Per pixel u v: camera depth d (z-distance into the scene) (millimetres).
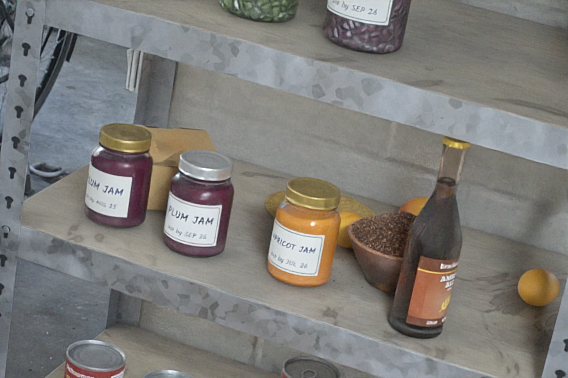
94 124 5299
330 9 1725
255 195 2067
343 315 1777
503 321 1828
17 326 3889
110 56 6011
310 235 1798
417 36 1818
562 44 1893
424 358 1717
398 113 1648
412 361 1724
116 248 1845
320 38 1745
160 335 2316
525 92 1681
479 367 1709
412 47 1771
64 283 4154
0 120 5191
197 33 1706
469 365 1710
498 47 1831
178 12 1751
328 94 1671
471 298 1874
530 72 1756
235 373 2238
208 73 2166
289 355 2246
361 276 1883
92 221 1905
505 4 1988
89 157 5015
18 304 3999
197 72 2172
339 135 2122
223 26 1728
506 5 1987
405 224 1836
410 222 1837
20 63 1797
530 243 2066
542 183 2037
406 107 1643
